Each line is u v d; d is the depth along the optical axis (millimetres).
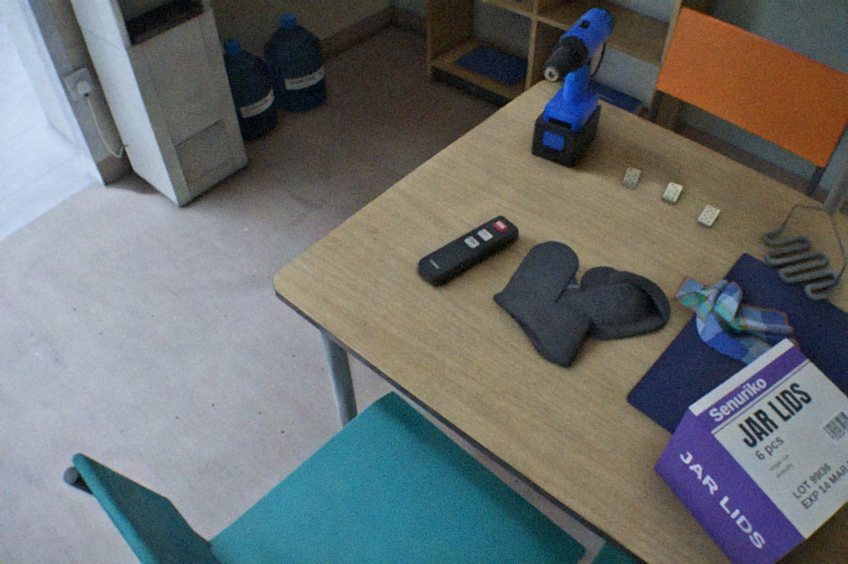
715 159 1151
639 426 788
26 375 1712
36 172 2345
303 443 1587
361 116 2530
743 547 634
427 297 933
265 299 1902
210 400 1668
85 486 679
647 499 723
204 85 1992
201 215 2153
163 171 2063
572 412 804
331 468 1066
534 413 804
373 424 1120
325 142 2417
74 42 1906
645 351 865
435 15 2499
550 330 866
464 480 1048
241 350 1778
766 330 855
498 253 990
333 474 1059
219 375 1721
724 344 845
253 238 2075
